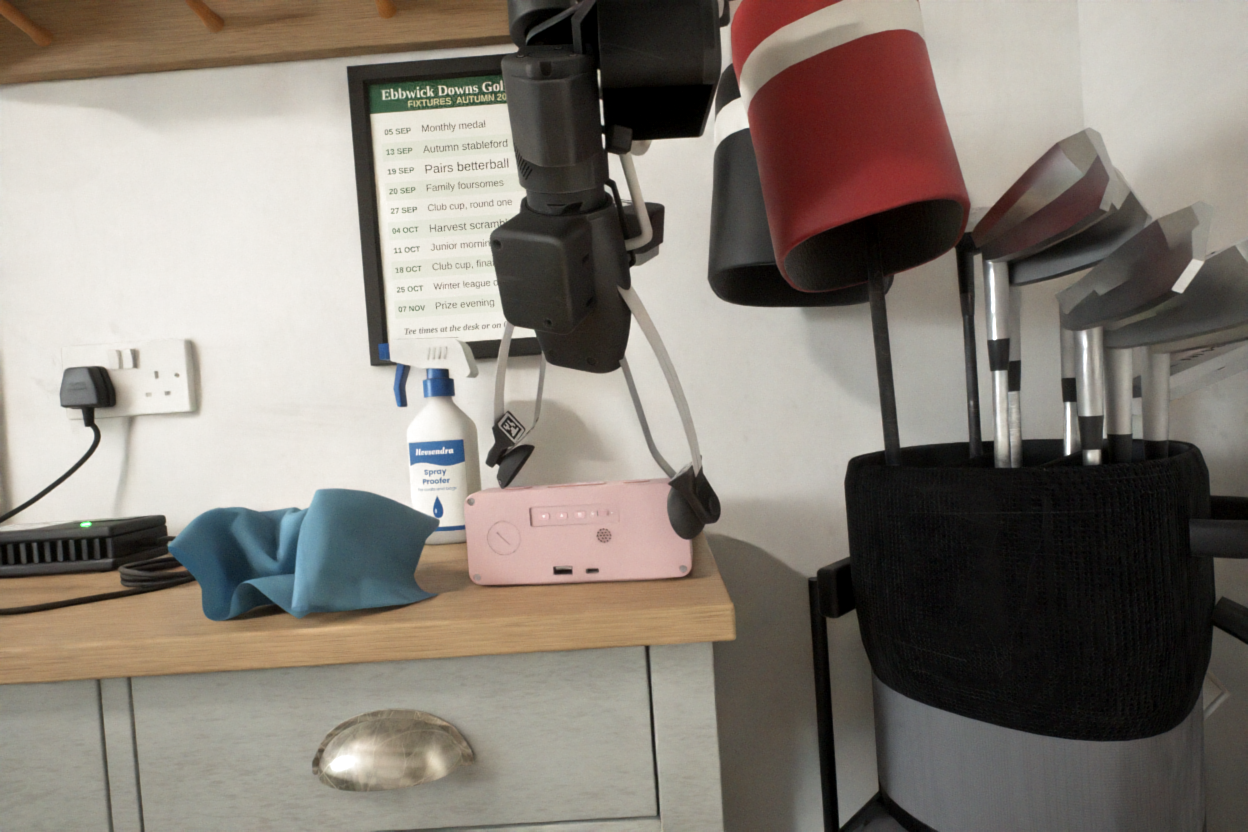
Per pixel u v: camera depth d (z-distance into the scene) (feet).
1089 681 1.195
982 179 2.361
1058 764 1.244
